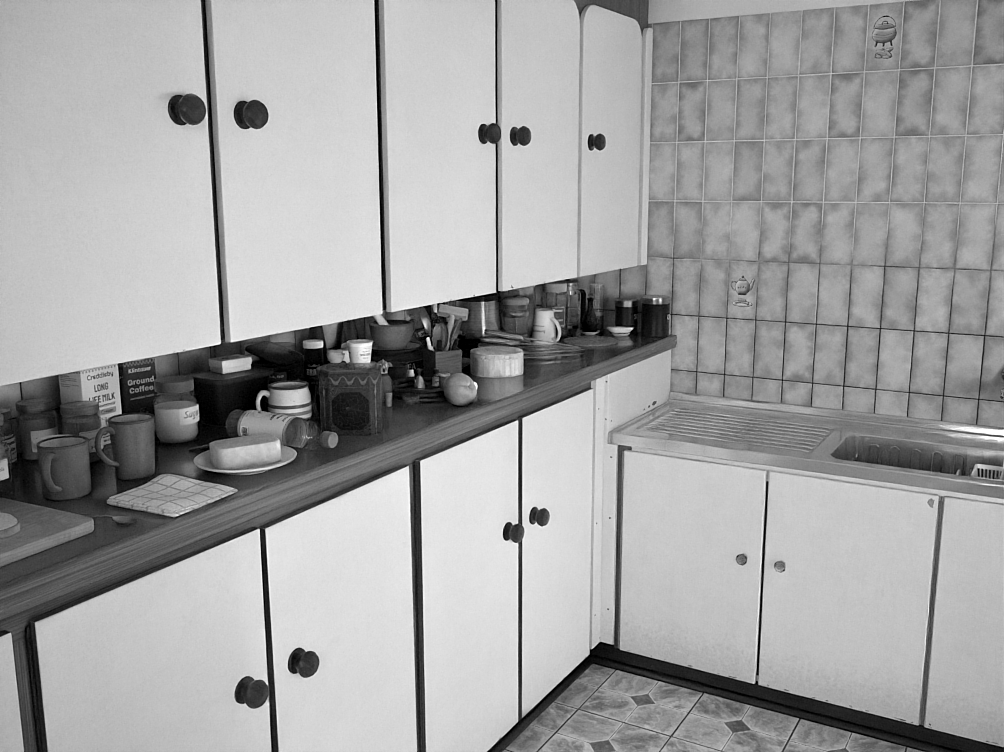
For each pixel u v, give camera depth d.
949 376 3.034
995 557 2.550
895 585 2.692
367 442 2.035
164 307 1.648
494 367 2.702
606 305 3.582
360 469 1.965
